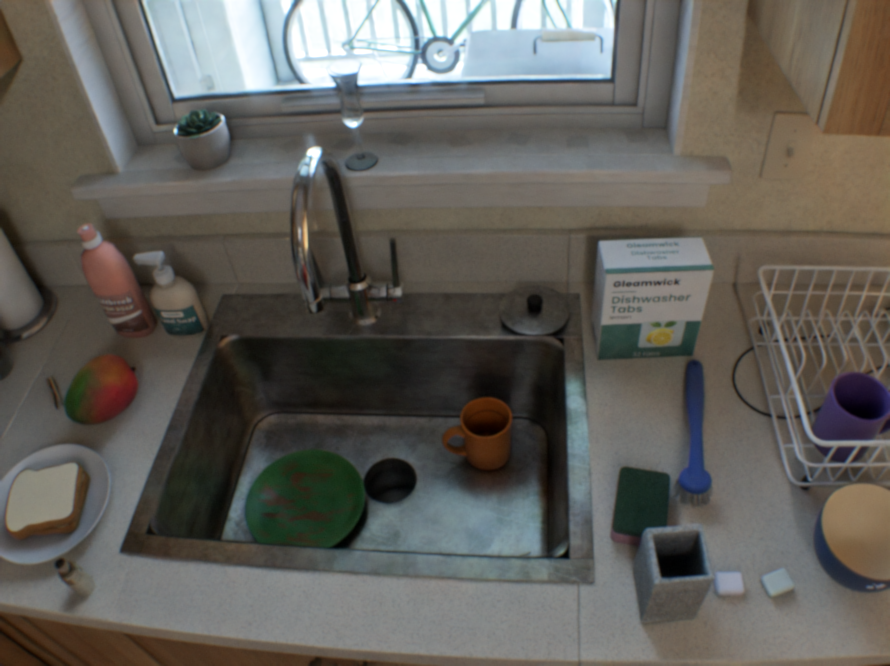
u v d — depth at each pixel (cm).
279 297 120.9
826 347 103.7
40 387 111.5
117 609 83.7
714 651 74.8
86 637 102.0
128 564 88.2
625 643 76.6
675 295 95.9
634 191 104.4
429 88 105.8
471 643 78.3
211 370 111.2
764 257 110.2
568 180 100.5
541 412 119.8
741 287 114.1
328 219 115.2
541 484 113.0
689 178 98.1
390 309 116.6
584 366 104.9
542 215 111.0
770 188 102.9
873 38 55.3
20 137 106.8
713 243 109.2
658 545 75.7
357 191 108.9
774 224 107.6
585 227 111.9
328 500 113.8
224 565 87.3
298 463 118.6
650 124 105.4
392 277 109.0
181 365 112.3
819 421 86.9
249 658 99.8
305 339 114.2
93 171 111.2
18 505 91.3
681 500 88.5
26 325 120.7
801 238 106.7
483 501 112.2
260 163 108.0
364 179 103.5
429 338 111.8
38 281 129.0
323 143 110.1
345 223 101.1
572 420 98.3
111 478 97.8
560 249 113.2
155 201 113.3
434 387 119.5
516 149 104.2
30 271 127.1
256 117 111.0
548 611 80.2
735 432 94.8
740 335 106.9
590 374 104.2
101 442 102.5
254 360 118.8
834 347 103.5
